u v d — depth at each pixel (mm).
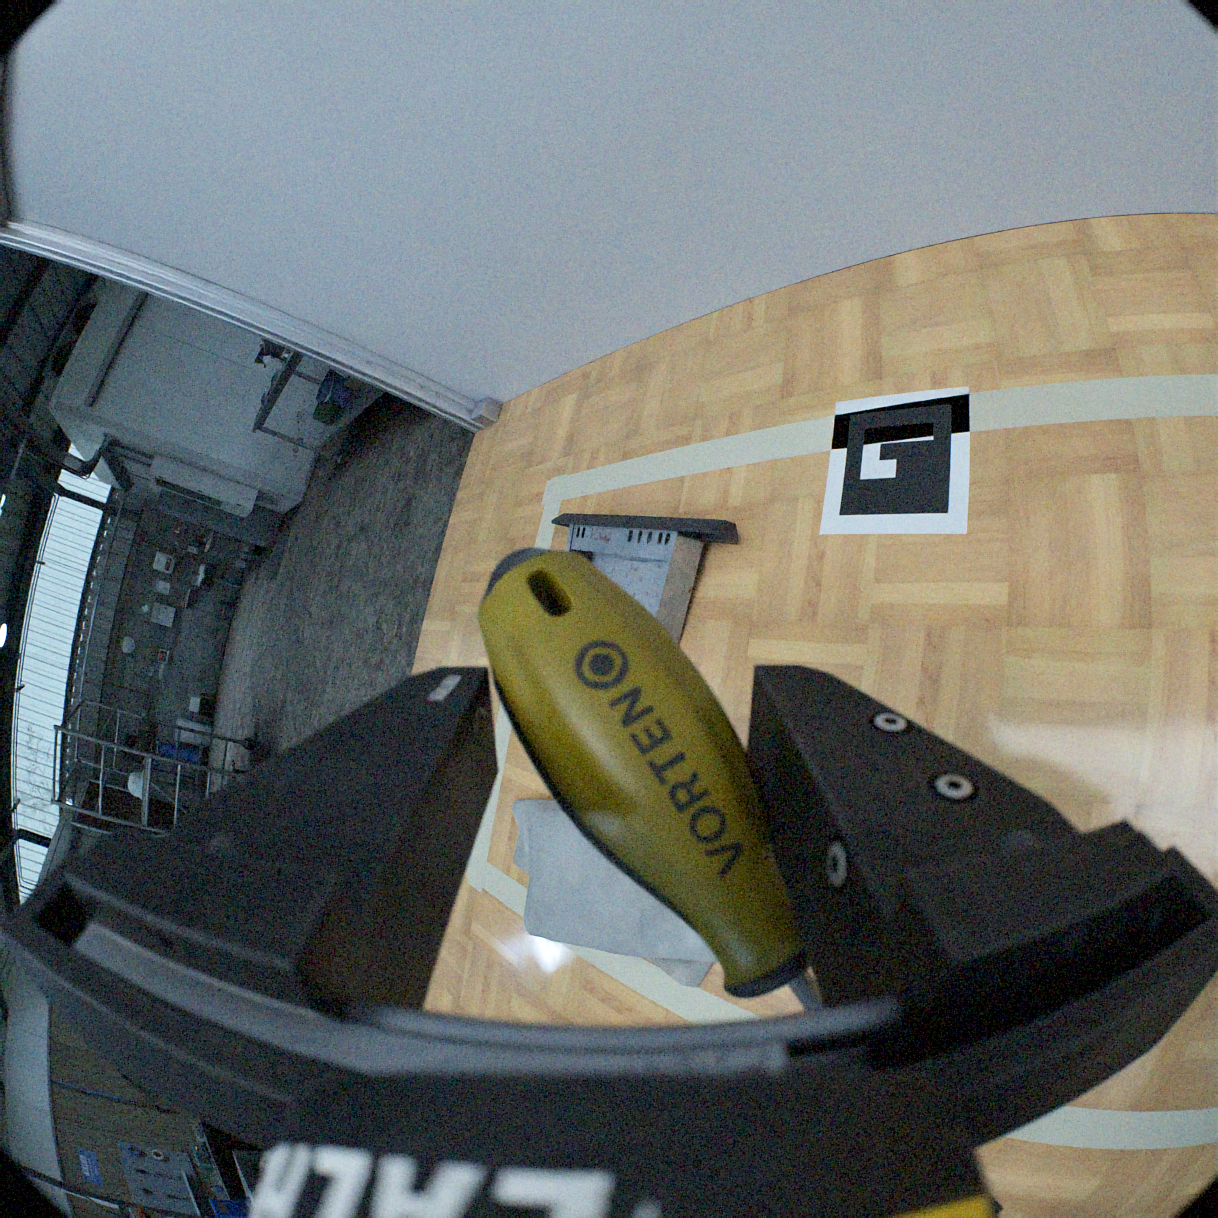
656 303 487
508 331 570
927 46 167
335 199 373
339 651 3249
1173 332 188
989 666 255
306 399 5759
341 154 320
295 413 5687
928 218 303
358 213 394
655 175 334
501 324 558
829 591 337
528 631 110
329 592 3770
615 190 356
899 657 294
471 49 229
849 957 57
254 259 450
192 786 8424
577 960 394
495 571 126
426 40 217
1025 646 243
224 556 9260
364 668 2841
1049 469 249
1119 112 133
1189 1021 104
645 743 98
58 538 6976
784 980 85
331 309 549
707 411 454
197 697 8640
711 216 366
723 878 93
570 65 243
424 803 74
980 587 268
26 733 6358
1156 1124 79
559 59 238
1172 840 156
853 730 90
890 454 326
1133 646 198
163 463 4881
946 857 57
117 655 7748
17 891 5427
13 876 5501
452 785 88
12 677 6116
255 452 5410
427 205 386
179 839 56
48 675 6843
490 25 209
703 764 98
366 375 644
